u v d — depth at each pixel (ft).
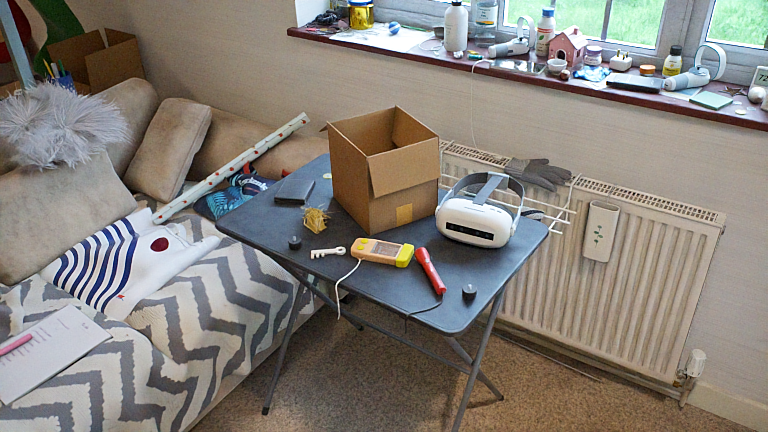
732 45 5.744
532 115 6.365
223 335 6.384
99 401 5.356
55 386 5.398
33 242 6.695
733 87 5.733
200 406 6.384
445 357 7.609
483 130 6.763
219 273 6.573
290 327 6.833
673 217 5.670
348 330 8.029
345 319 8.195
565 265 6.559
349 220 5.731
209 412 7.035
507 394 7.128
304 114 7.543
